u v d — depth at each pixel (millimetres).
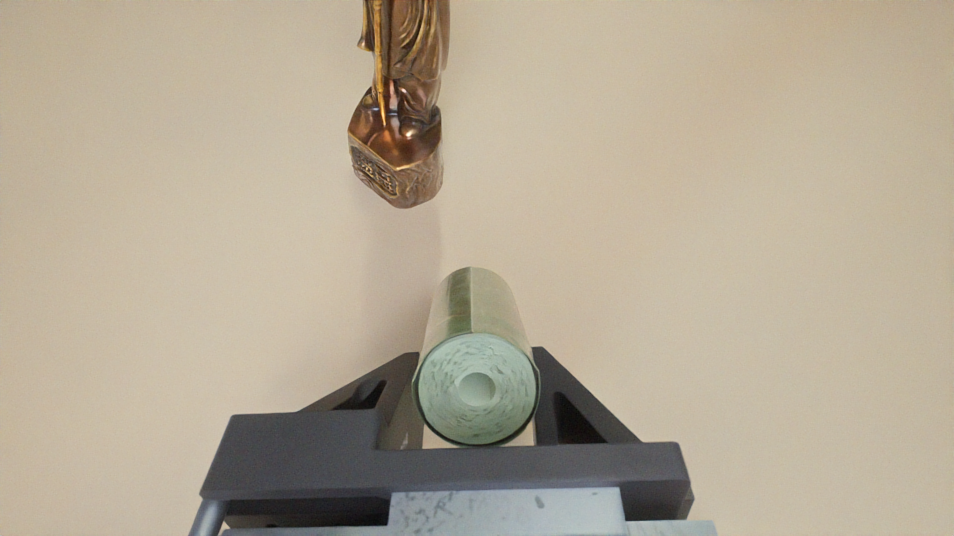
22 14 361
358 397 129
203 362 259
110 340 262
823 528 237
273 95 338
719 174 325
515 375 121
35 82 334
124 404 249
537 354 145
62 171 305
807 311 286
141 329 265
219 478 97
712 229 307
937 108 358
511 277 287
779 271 296
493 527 88
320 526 105
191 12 369
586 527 87
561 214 307
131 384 253
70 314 267
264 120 328
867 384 269
